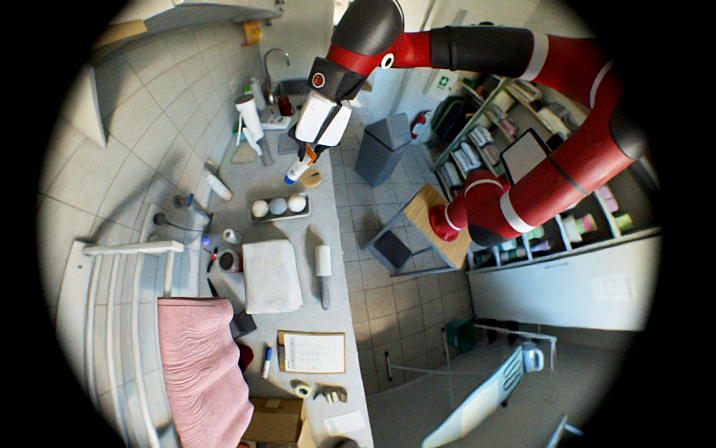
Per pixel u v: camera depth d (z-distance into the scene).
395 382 1.020
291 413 0.250
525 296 0.763
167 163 0.285
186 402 0.055
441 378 0.937
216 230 0.502
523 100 0.597
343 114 0.250
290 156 0.687
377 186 1.806
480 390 0.381
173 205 0.328
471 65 0.144
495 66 0.120
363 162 1.618
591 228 0.328
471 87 1.035
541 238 0.869
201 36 0.219
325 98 0.214
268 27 0.586
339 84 0.170
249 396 0.289
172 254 0.118
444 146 2.139
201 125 0.419
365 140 1.367
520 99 0.601
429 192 0.752
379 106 2.048
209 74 0.361
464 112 1.302
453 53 0.139
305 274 0.509
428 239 0.669
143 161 0.195
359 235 1.547
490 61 0.117
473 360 0.990
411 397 0.816
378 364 1.091
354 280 1.378
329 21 0.640
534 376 0.407
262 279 0.381
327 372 0.383
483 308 1.211
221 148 0.608
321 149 0.337
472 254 1.542
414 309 1.340
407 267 1.495
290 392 0.331
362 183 1.789
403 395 0.869
